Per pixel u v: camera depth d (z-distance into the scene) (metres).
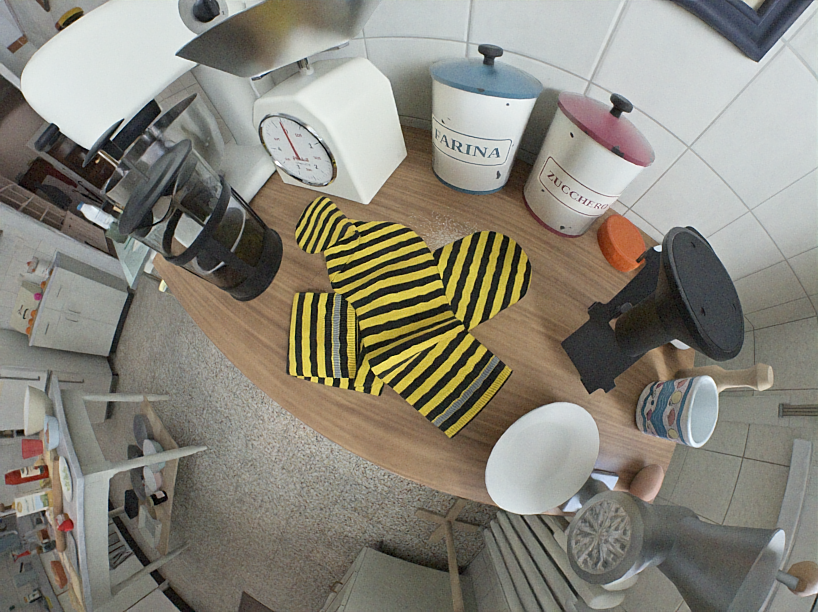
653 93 0.112
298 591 0.593
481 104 0.159
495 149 0.212
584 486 0.176
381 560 0.637
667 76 0.086
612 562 0.057
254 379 0.227
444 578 0.600
